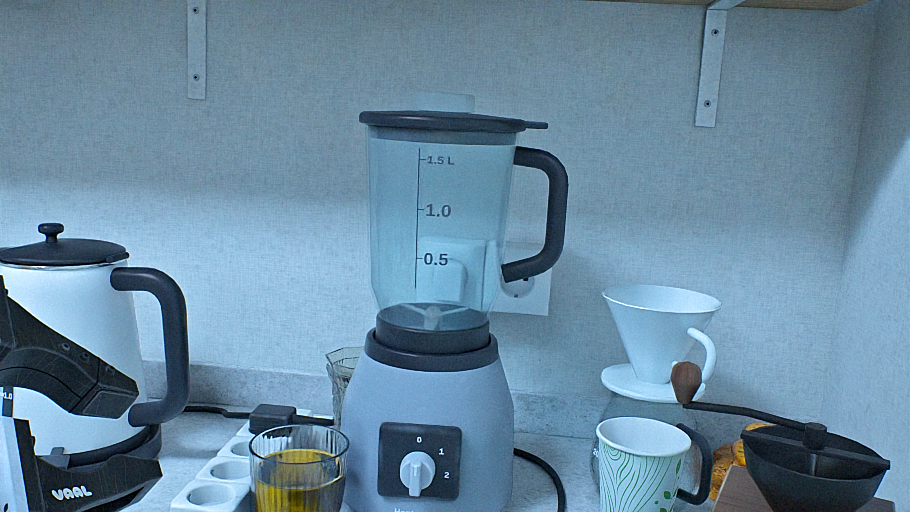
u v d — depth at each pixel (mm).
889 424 774
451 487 718
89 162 1005
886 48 845
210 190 994
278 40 952
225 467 780
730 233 933
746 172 919
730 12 891
